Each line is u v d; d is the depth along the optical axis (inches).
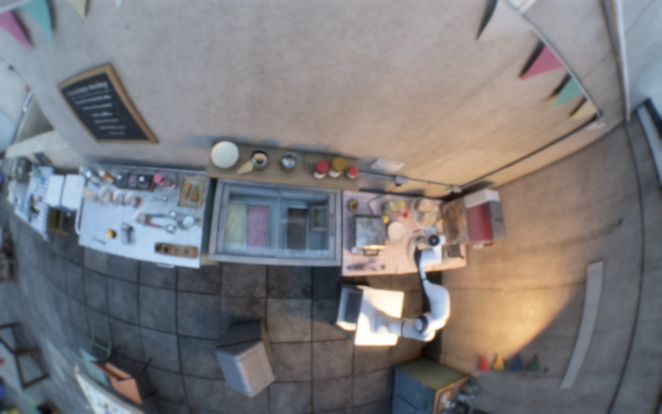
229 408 62.12
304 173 47.30
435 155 48.93
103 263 62.31
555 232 43.61
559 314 35.32
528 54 18.04
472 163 51.67
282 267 86.64
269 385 70.86
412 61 24.40
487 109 31.18
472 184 66.56
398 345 90.32
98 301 56.08
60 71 10.08
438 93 29.54
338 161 45.23
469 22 17.07
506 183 63.45
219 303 75.63
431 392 58.26
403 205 74.95
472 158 49.01
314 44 22.70
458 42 20.22
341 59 24.96
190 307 71.54
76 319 45.02
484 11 14.92
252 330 65.45
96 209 40.95
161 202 48.35
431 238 45.30
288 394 71.53
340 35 21.45
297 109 34.81
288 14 18.57
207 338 70.17
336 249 61.02
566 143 34.83
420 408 59.82
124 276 65.04
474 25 17.24
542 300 43.27
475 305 69.35
